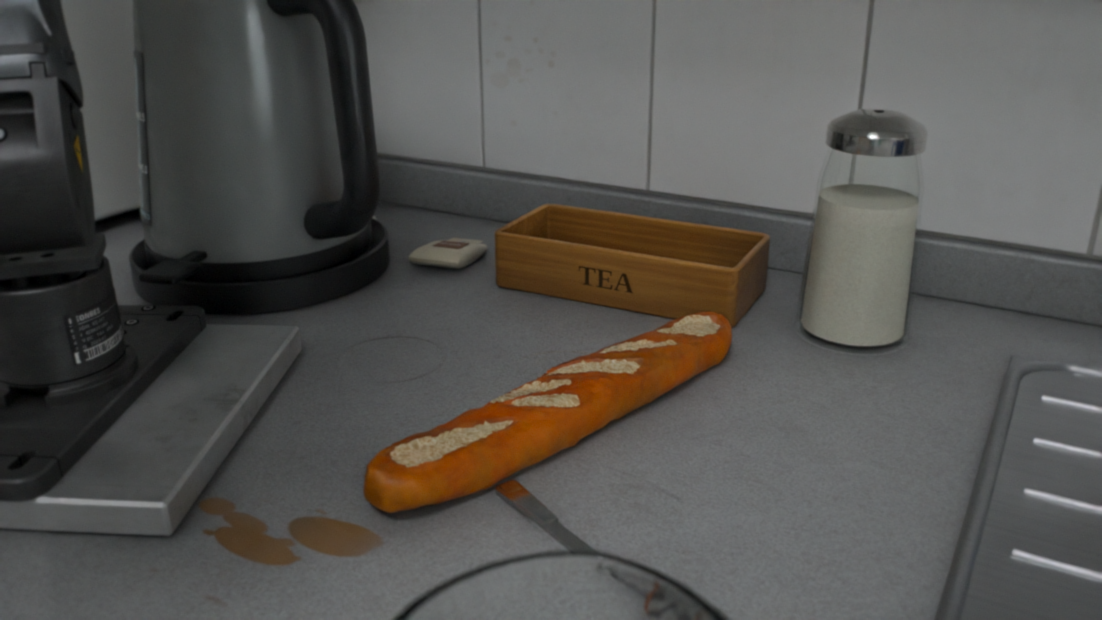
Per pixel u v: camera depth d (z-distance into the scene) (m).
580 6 0.685
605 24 0.680
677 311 0.582
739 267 0.560
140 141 0.600
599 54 0.690
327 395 0.496
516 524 0.388
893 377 0.511
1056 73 0.543
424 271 0.673
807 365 0.526
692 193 0.690
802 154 0.638
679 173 0.690
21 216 0.379
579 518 0.392
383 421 0.470
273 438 0.454
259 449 0.445
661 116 0.682
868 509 0.395
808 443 0.447
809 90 0.621
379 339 0.563
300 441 0.452
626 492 0.409
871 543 0.373
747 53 0.634
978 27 0.556
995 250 0.588
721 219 0.677
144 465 0.398
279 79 0.575
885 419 0.467
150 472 0.393
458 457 0.394
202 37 0.554
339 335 0.569
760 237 0.620
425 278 0.660
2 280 0.430
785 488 0.411
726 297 0.563
